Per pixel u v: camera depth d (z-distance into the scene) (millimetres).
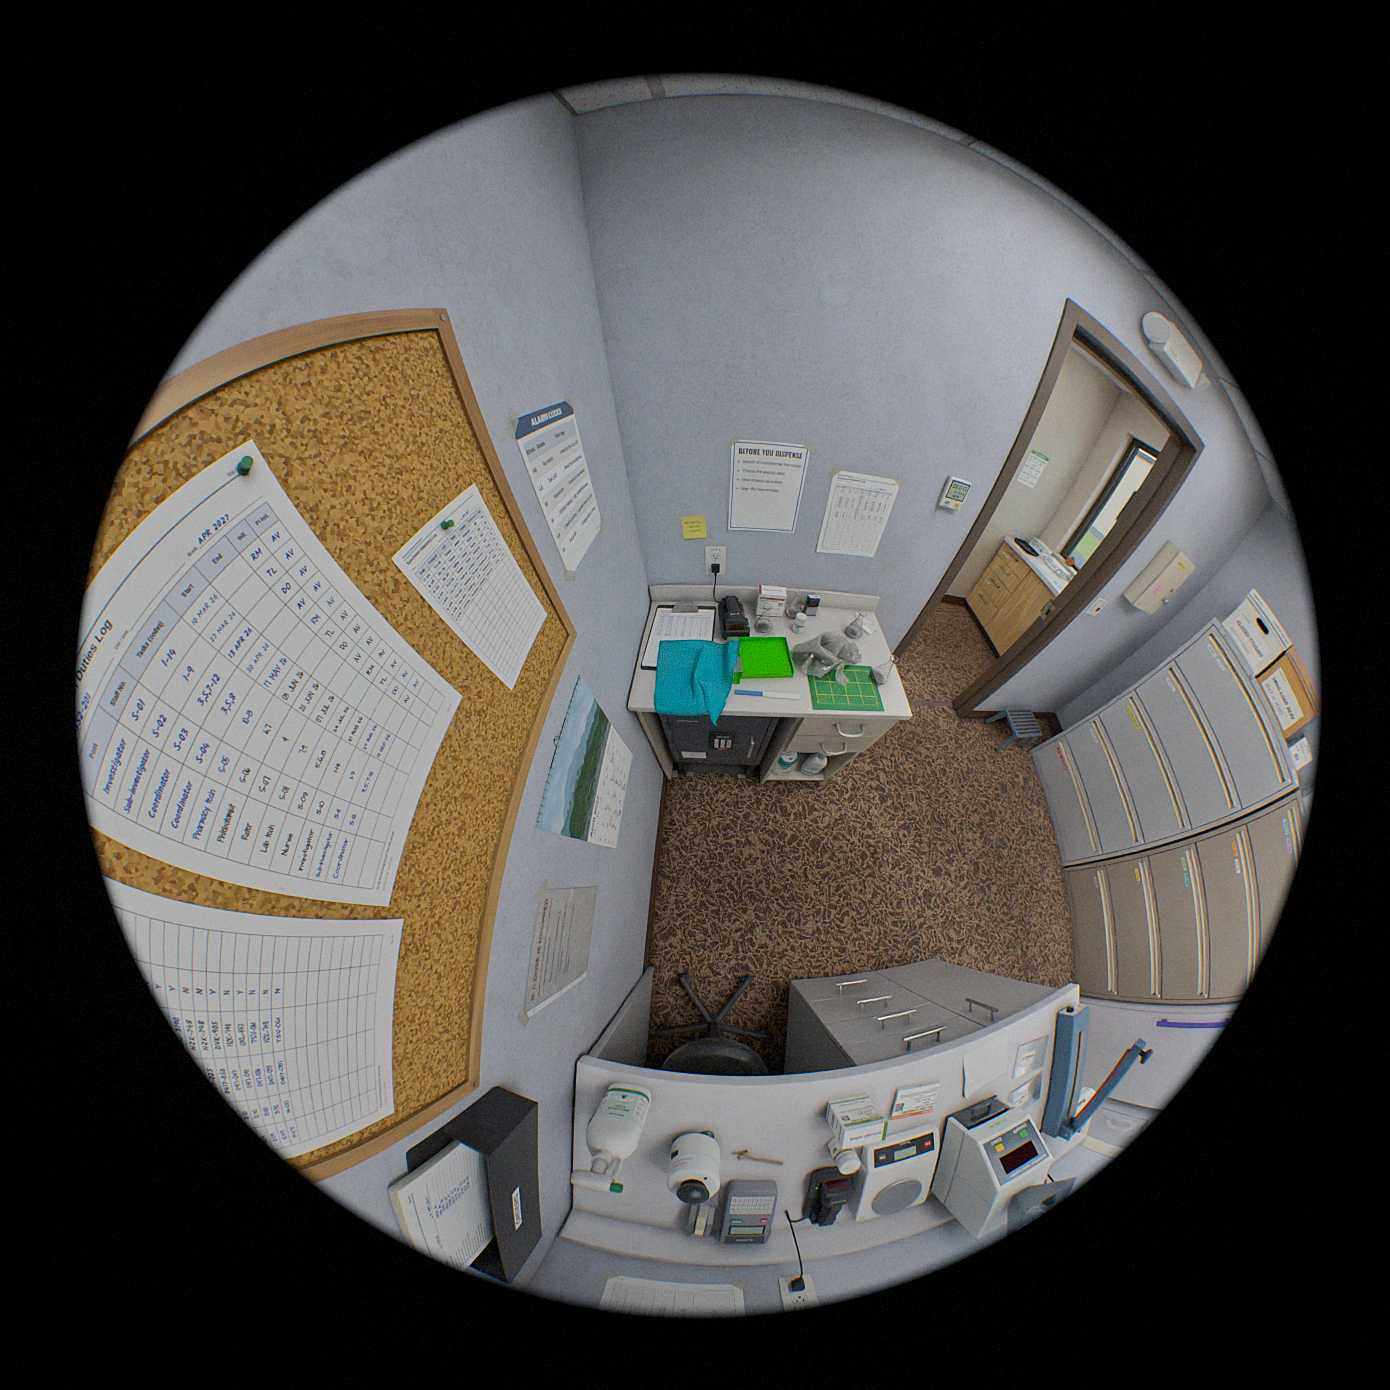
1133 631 743
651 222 183
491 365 195
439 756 231
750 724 1043
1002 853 1206
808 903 1244
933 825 1377
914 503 685
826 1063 483
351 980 89
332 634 123
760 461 670
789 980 1043
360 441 102
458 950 207
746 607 1076
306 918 77
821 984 895
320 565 105
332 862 109
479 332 155
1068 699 1398
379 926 131
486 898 268
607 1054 472
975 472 546
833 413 530
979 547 1844
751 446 637
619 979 731
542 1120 207
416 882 182
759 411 556
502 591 313
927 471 593
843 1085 310
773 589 963
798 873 1331
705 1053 539
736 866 1374
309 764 106
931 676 1941
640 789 1078
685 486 751
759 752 1265
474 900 250
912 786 1518
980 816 1355
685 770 1596
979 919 1037
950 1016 449
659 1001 1015
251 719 68
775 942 1154
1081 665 1081
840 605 1049
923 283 207
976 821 1344
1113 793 806
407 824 184
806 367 447
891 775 1568
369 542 139
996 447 463
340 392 69
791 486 720
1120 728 812
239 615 57
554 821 461
